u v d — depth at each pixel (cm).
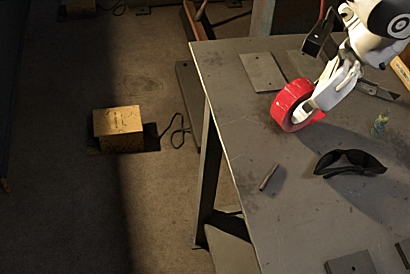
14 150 188.6
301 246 62.3
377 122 76.0
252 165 73.5
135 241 157.8
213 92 86.5
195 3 275.4
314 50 64.8
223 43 98.2
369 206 66.8
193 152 188.3
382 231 63.2
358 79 86.6
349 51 70.5
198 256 153.4
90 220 164.1
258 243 62.9
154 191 174.0
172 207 168.6
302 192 69.4
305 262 60.3
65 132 196.5
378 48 60.5
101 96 213.3
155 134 195.7
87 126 199.1
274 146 76.5
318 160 74.1
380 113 75.6
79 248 155.3
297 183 70.7
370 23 52.8
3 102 159.9
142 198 171.6
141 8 267.4
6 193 172.0
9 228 160.2
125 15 265.3
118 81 221.1
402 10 49.4
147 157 186.4
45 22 261.8
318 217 65.8
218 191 173.8
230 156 75.0
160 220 164.4
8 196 171.0
